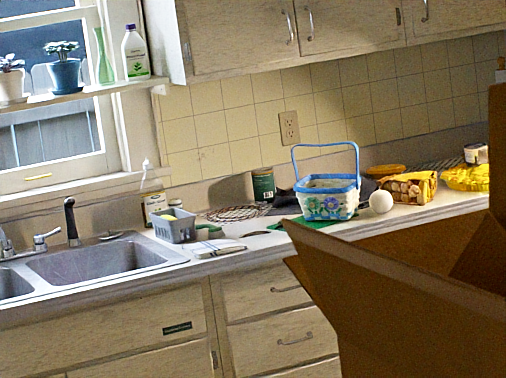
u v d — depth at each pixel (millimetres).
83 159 4185
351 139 4496
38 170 4132
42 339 3527
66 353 3559
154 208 4145
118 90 3975
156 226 4006
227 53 3939
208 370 3732
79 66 3962
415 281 1223
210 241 3822
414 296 1249
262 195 4265
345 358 1523
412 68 4553
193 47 3894
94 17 4137
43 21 4074
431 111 4605
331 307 1493
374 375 1459
